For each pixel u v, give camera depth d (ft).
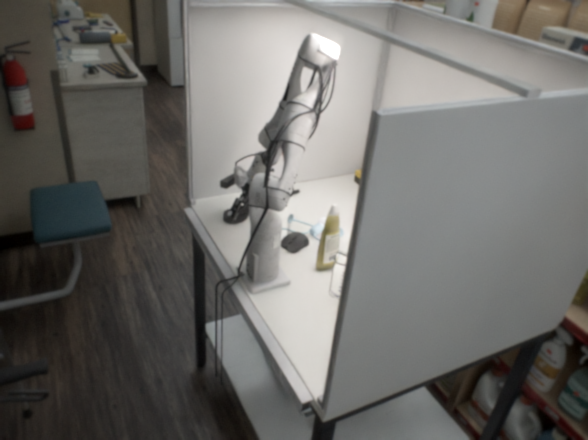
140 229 10.800
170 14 17.782
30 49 8.278
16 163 9.101
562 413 5.568
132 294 9.015
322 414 3.787
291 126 4.480
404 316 3.533
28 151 9.088
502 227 3.529
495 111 2.876
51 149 9.249
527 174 3.340
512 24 6.927
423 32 5.838
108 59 11.178
